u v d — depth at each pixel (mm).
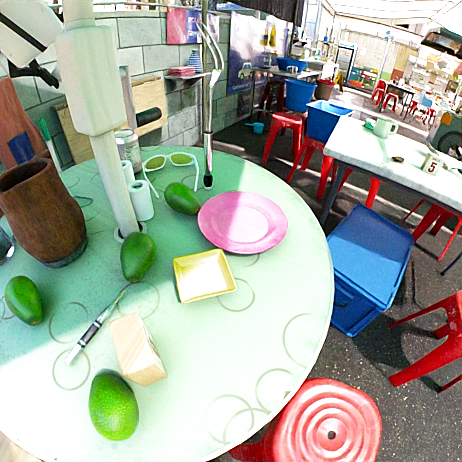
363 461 341
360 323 919
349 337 997
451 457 501
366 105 5066
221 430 215
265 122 3091
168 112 1881
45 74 280
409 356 897
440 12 2972
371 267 919
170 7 1312
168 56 1575
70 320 297
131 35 1219
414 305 1110
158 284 358
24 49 223
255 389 252
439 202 694
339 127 991
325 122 1448
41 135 1003
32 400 204
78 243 367
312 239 446
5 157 883
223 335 304
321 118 1449
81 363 255
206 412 230
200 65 1711
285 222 452
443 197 650
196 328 310
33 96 911
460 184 714
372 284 855
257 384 257
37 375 230
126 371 195
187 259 380
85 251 395
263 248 401
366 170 800
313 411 441
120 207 376
